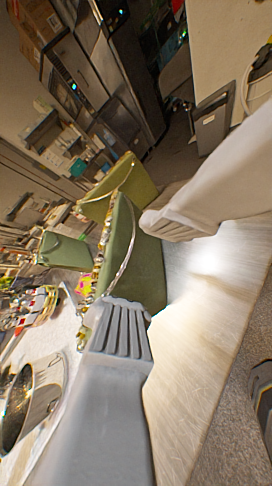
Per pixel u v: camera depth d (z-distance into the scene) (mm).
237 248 184
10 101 1598
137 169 278
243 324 142
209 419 124
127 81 1798
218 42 892
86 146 2203
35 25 1323
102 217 348
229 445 504
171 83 1187
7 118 1625
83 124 2142
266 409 387
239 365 590
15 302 357
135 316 58
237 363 596
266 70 809
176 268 226
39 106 1664
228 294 163
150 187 335
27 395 243
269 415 372
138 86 1918
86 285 306
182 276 212
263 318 618
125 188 304
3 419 208
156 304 161
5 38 1428
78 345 70
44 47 1391
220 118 1155
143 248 178
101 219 353
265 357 558
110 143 2351
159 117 2442
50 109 1740
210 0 766
